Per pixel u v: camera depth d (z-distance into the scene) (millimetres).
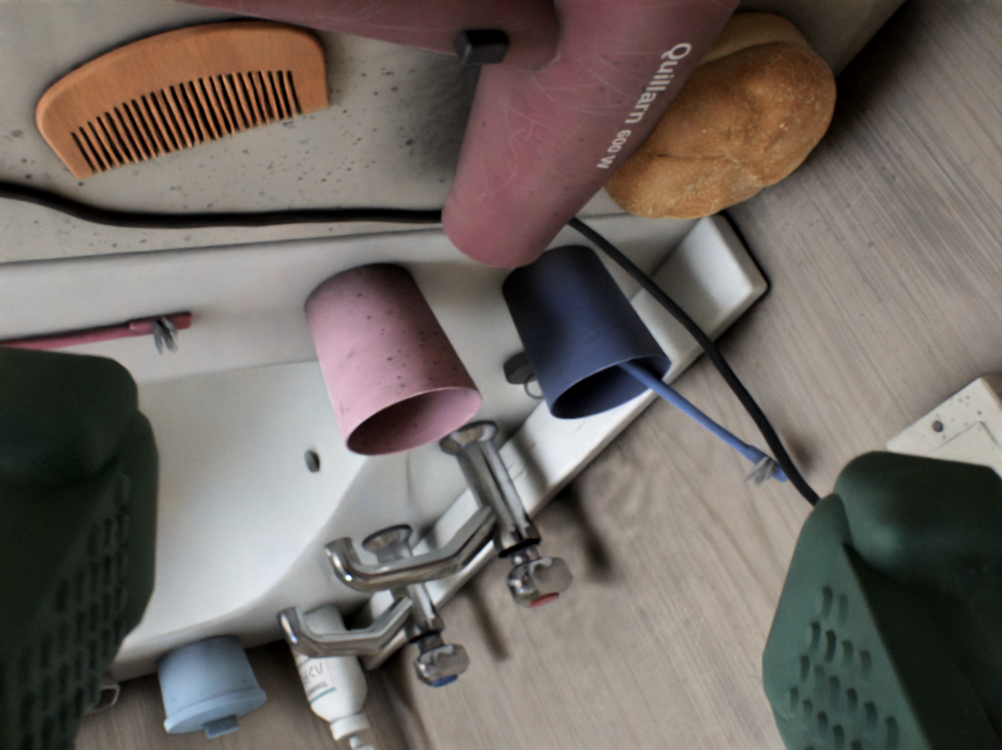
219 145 455
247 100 438
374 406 537
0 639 76
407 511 965
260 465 1002
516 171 447
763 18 500
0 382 97
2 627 78
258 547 1032
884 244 582
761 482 640
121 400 102
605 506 825
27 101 397
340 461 868
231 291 555
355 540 984
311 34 415
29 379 98
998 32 512
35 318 515
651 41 382
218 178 474
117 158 435
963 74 530
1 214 444
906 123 561
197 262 523
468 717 1061
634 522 798
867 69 576
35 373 99
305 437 913
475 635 1026
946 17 534
